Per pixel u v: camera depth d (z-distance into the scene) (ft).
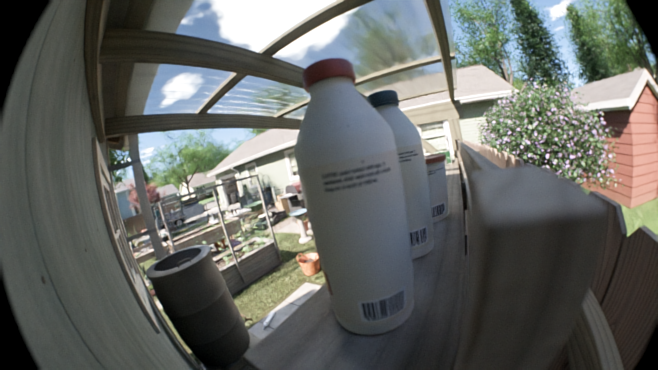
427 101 19.358
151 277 2.870
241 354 3.810
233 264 9.343
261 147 36.881
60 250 0.214
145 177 135.557
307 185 0.500
